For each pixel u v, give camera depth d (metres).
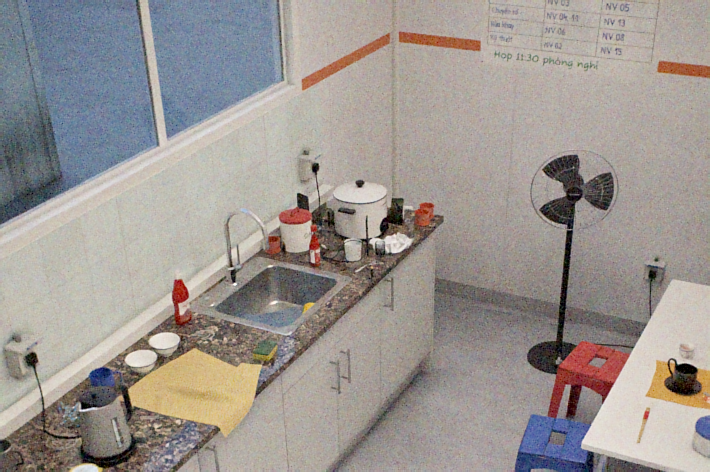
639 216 5.077
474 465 4.559
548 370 5.193
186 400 3.427
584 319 5.544
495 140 5.223
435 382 5.142
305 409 3.966
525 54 4.902
